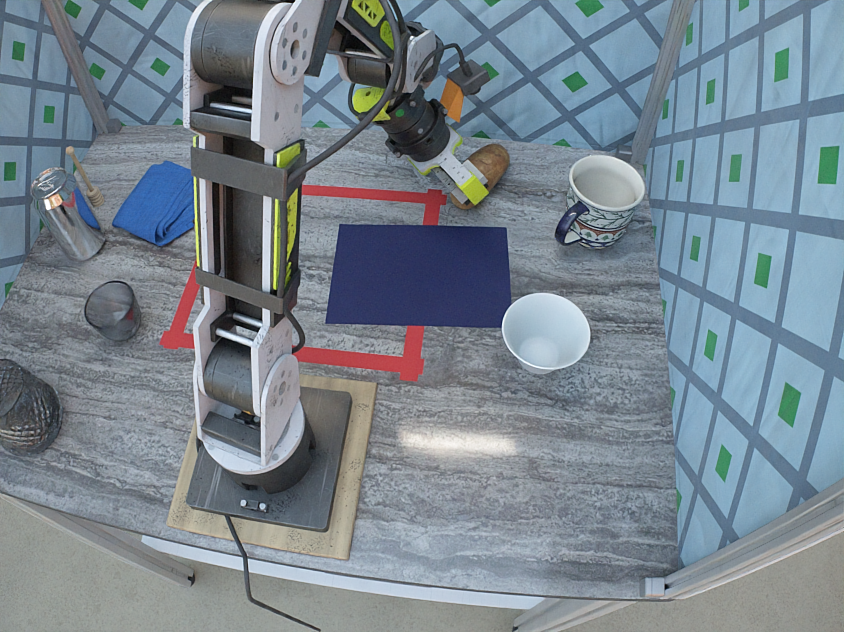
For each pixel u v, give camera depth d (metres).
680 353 0.617
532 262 0.731
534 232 0.757
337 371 0.654
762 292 0.436
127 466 0.592
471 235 0.754
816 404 0.339
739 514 0.426
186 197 0.779
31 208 0.748
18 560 1.295
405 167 0.821
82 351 0.668
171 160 0.843
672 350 0.645
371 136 0.857
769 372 0.412
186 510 0.559
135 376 0.651
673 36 0.645
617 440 0.607
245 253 0.454
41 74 0.712
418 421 0.622
